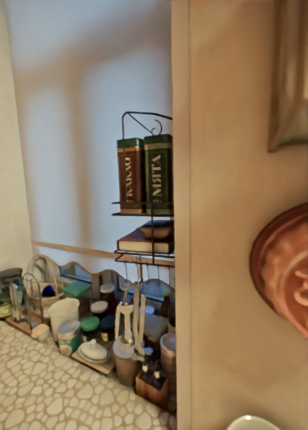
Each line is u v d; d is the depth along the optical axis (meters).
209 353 0.356
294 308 0.227
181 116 0.322
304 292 0.215
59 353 0.680
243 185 0.295
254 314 0.312
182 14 0.302
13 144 1.037
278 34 0.239
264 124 0.273
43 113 0.928
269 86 0.265
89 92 0.788
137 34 0.663
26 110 0.982
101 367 0.622
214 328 0.346
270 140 0.258
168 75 0.633
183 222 0.345
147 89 0.672
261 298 0.304
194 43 0.301
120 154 0.433
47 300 0.987
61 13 0.802
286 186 0.271
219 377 0.353
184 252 0.351
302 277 0.215
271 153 0.274
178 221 0.349
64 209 0.947
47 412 0.500
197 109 0.312
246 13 0.266
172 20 0.310
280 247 0.236
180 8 0.302
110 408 0.505
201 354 0.364
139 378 0.545
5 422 0.480
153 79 0.658
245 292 0.314
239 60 0.277
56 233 0.998
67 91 0.841
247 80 0.276
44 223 1.033
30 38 0.903
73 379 0.585
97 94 0.771
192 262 0.349
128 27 0.675
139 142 0.420
